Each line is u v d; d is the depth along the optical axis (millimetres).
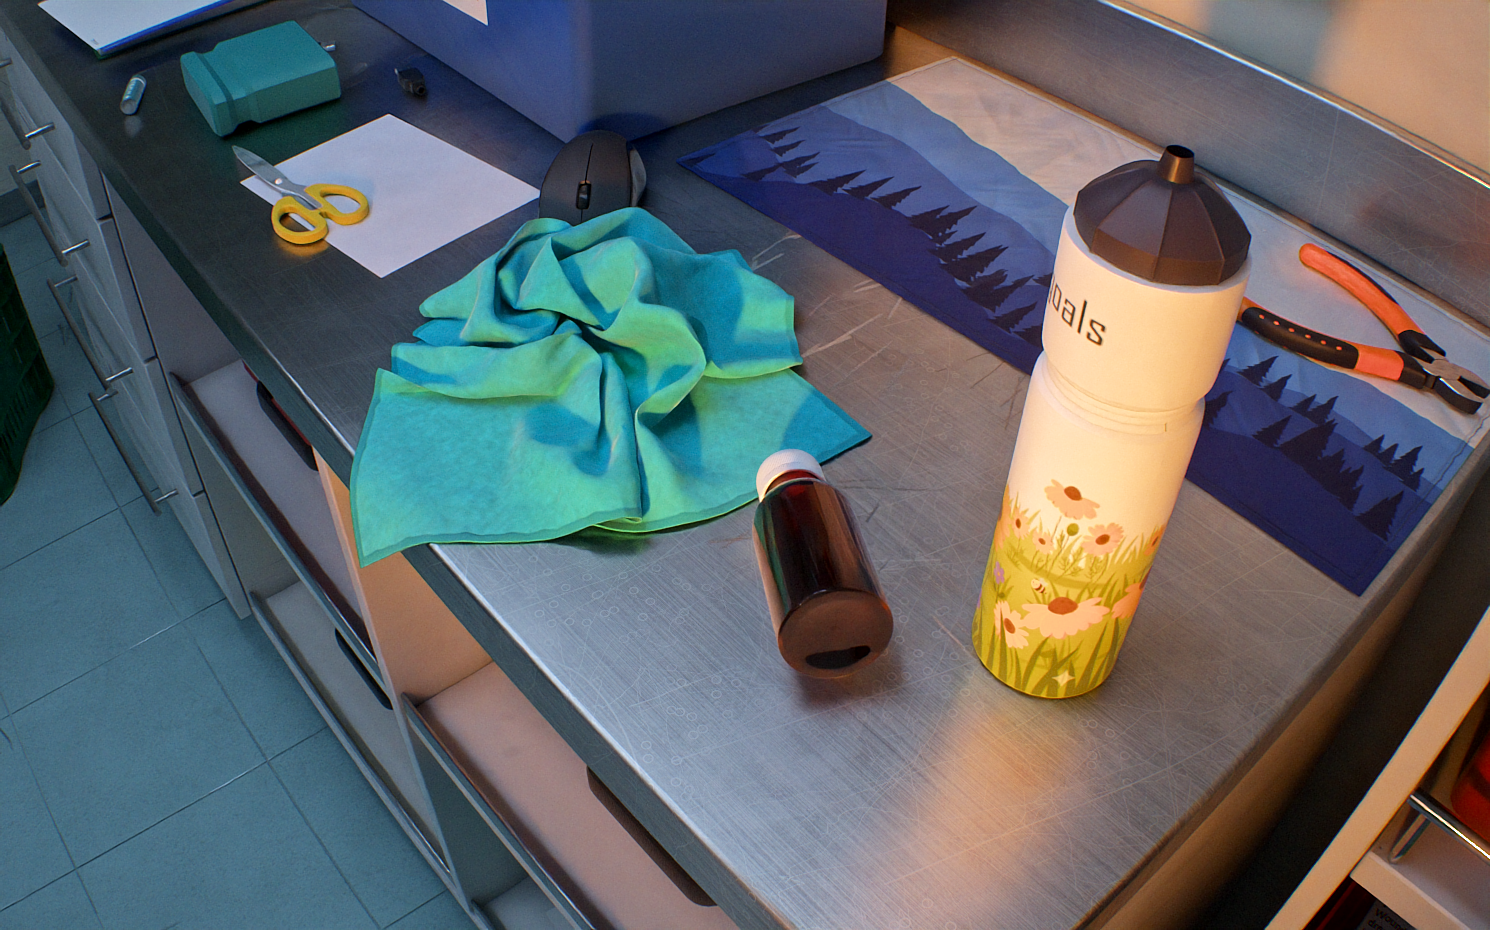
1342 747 919
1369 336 649
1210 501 549
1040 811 429
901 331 647
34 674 1539
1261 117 735
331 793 1423
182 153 816
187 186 778
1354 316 664
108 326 1381
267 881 1326
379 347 638
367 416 594
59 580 1673
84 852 1334
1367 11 650
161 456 1462
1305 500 548
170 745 1465
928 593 510
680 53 786
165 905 1290
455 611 544
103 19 992
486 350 602
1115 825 423
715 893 437
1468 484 568
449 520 540
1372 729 885
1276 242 722
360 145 810
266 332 650
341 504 798
